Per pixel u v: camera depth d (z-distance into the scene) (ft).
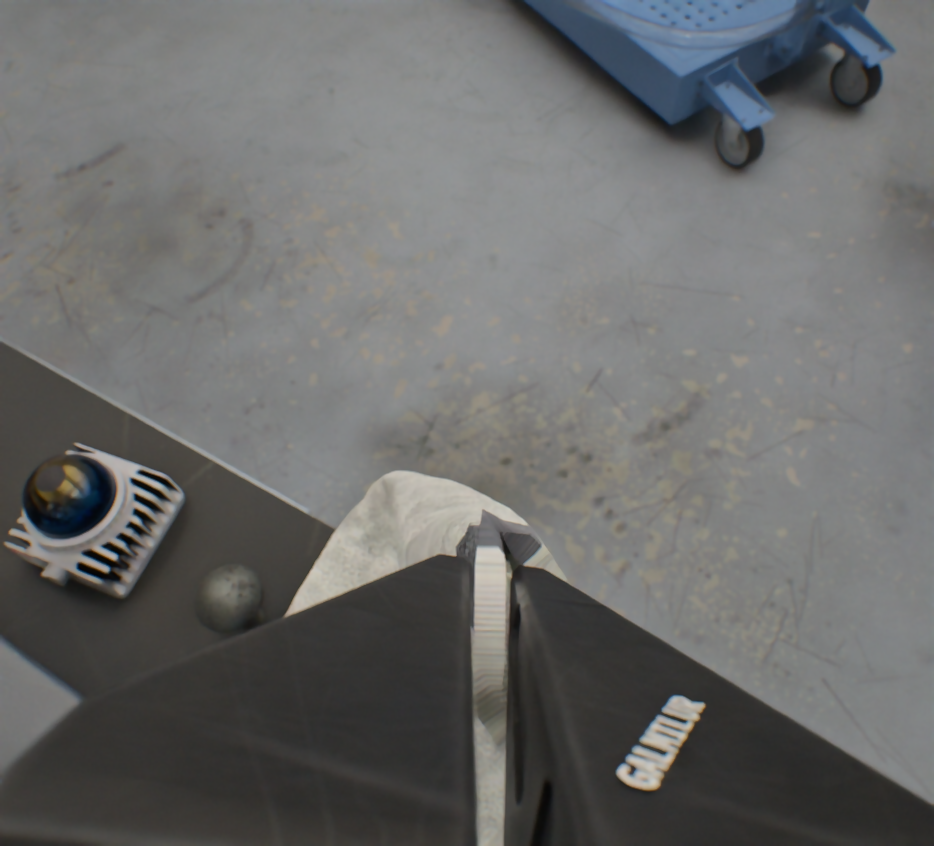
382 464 4.376
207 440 4.526
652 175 5.375
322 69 6.186
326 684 0.187
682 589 3.915
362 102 5.953
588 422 4.429
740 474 4.210
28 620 1.288
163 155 5.790
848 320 4.670
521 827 0.210
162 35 6.548
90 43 6.554
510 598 0.318
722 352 4.611
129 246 5.344
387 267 5.104
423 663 0.208
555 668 0.218
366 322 4.887
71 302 5.122
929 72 5.727
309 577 1.098
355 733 0.165
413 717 0.176
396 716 0.175
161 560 1.327
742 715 0.204
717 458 4.266
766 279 4.862
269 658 0.197
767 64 5.356
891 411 4.345
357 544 1.113
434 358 4.717
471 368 4.664
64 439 1.462
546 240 5.137
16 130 6.041
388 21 6.450
